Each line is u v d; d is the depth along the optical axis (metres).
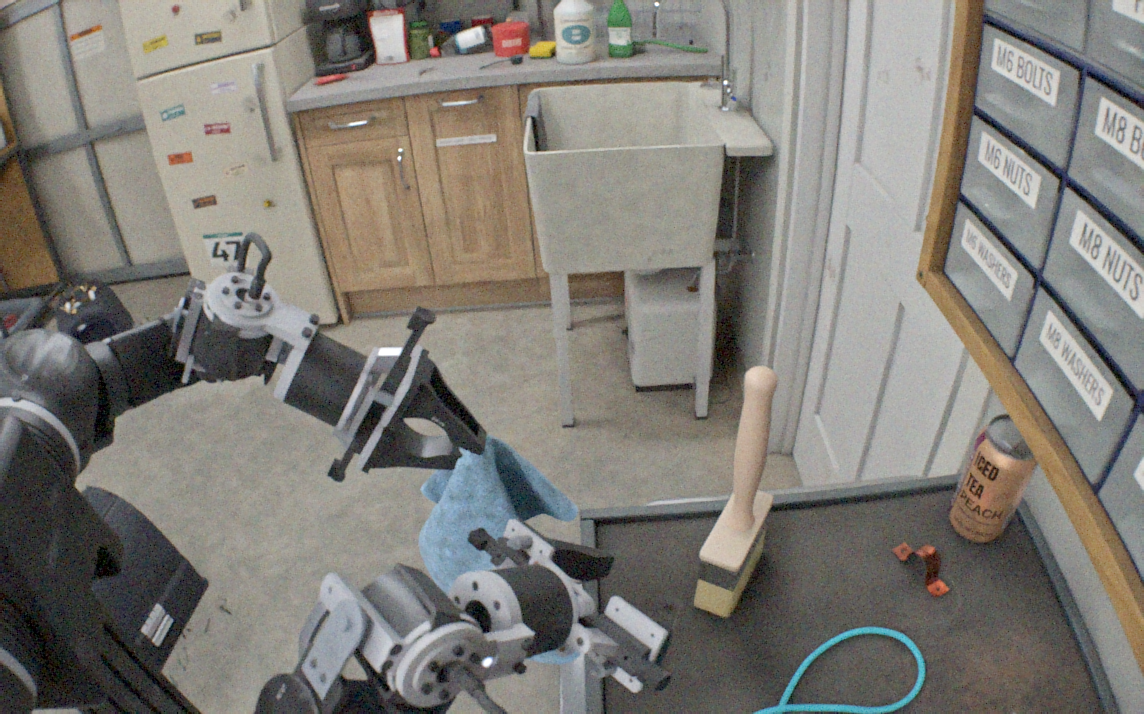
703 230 1.749
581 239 1.759
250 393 2.339
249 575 1.712
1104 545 0.299
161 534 1.545
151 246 2.996
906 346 1.208
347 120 2.157
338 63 2.260
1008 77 0.378
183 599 1.578
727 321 2.403
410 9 2.463
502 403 2.236
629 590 0.606
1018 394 0.400
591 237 1.756
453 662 0.328
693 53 2.154
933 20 0.917
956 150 0.461
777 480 1.909
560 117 2.099
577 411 2.188
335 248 2.437
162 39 1.883
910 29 1.026
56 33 2.297
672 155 1.616
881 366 1.301
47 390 0.413
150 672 0.469
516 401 2.241
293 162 2.194
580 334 2.509
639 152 1.610
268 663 1.495
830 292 1.579
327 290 2.504
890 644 0.533
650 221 1.730
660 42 2.157
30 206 2.655
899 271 1.186
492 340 2.509
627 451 2.039
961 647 0.518
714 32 2.184
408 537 1.818
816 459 1.749
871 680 0.508
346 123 2.164
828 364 1.666
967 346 0.467
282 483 1.987
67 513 0.374
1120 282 0.295
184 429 2.196
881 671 0.513
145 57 1.911
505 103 2.150
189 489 1.968
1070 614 0.512
